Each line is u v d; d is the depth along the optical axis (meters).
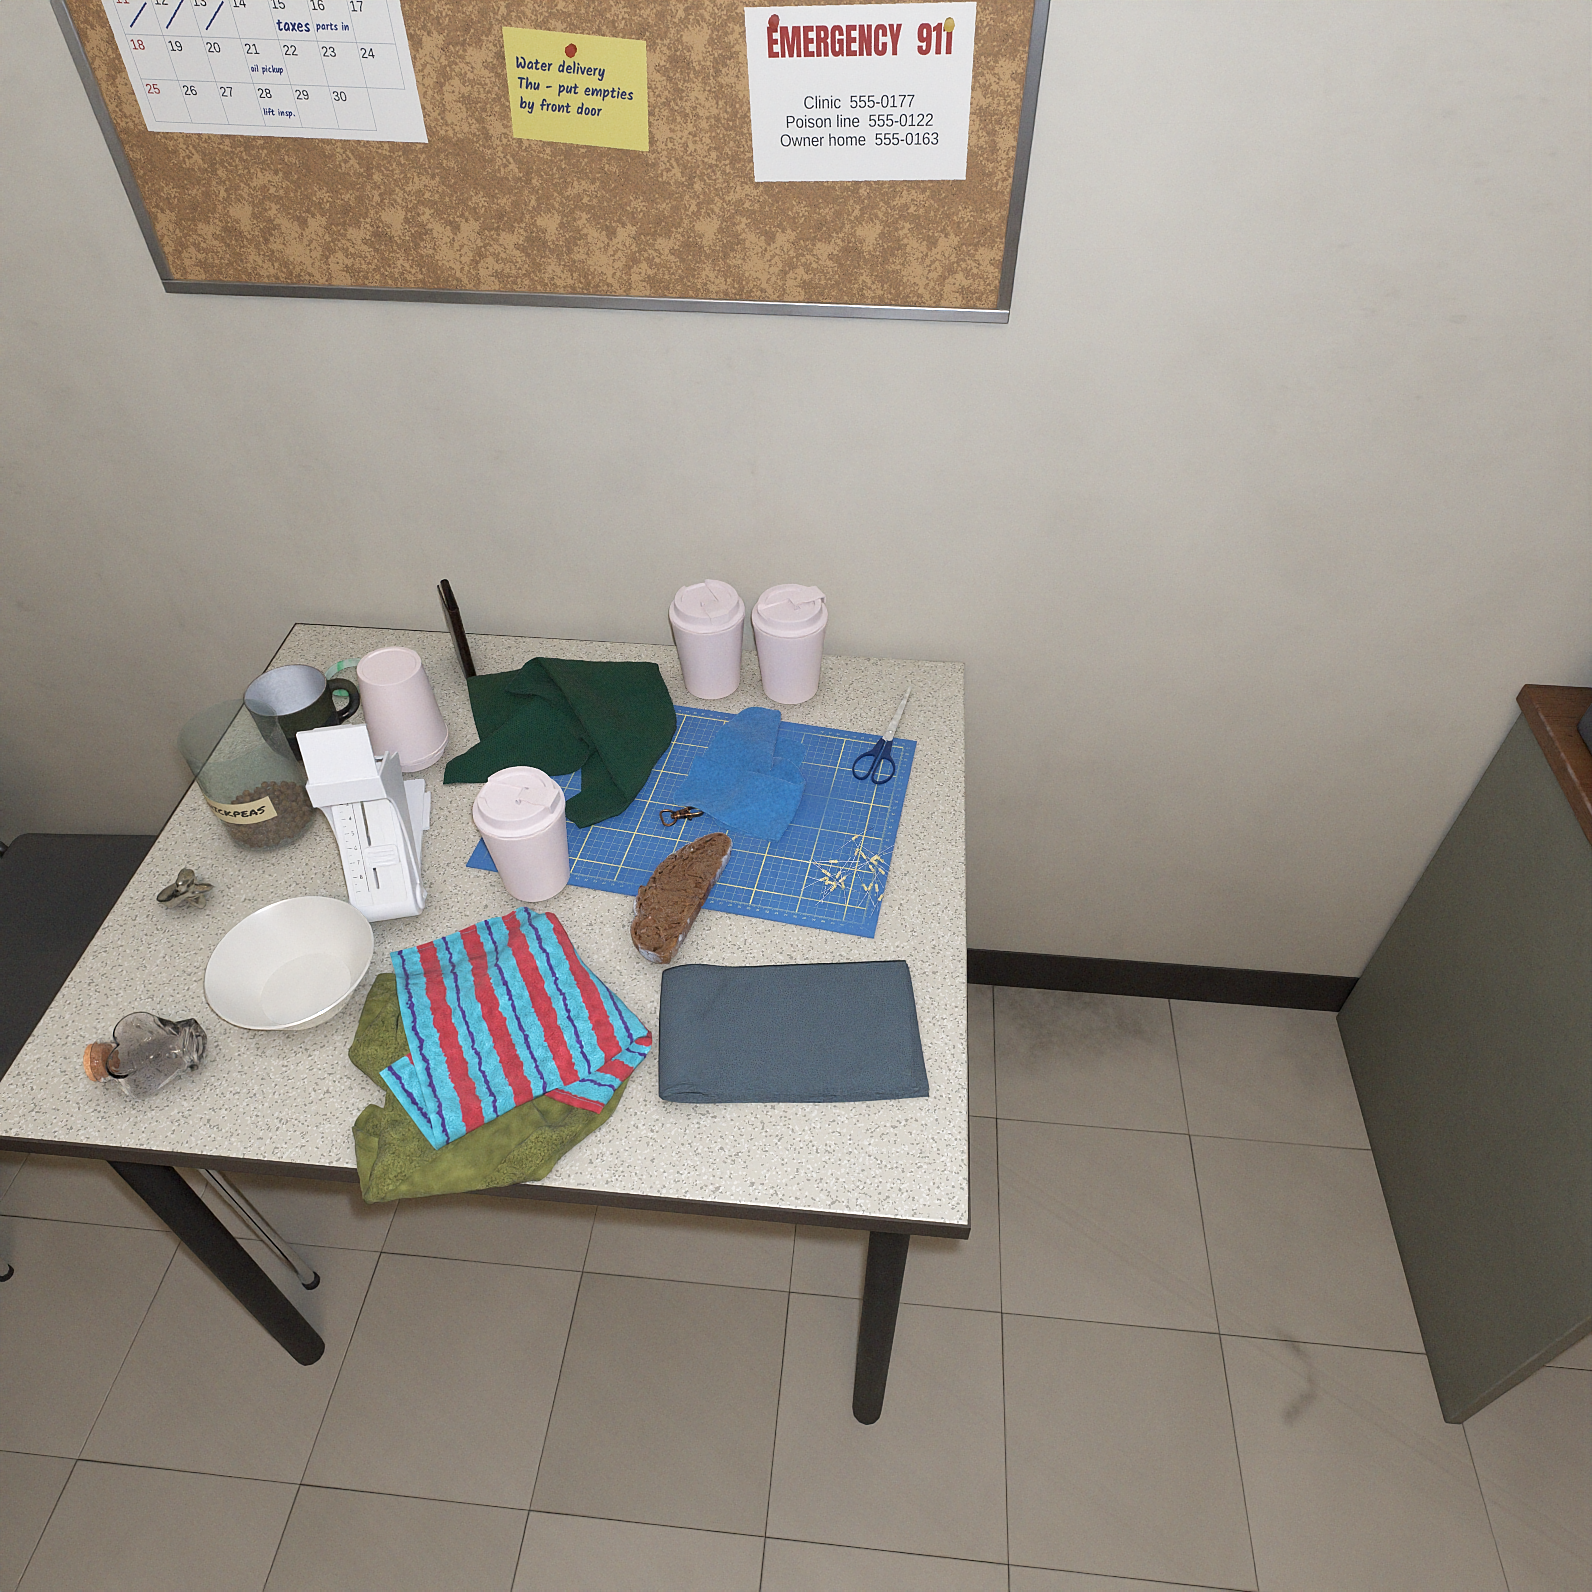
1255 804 1.645
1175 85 1.018
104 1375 1.582
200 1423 1.539
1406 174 1.051
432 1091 1.011
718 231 1.133
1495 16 0.960
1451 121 1.017
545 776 1.152
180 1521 1.461
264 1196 1.759
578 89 1.054
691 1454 1.510
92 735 1.782
